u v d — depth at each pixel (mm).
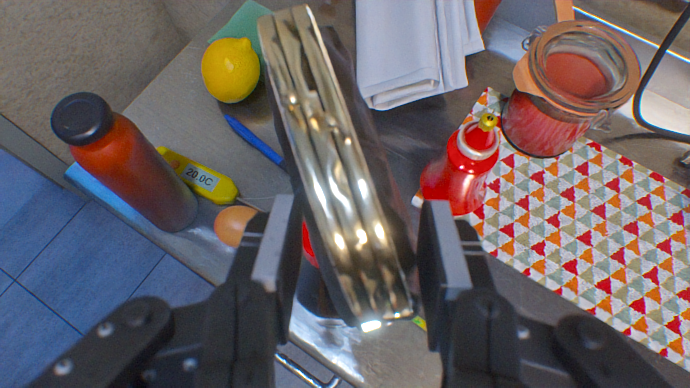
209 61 499
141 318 88
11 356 1221
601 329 87
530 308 469
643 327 458
